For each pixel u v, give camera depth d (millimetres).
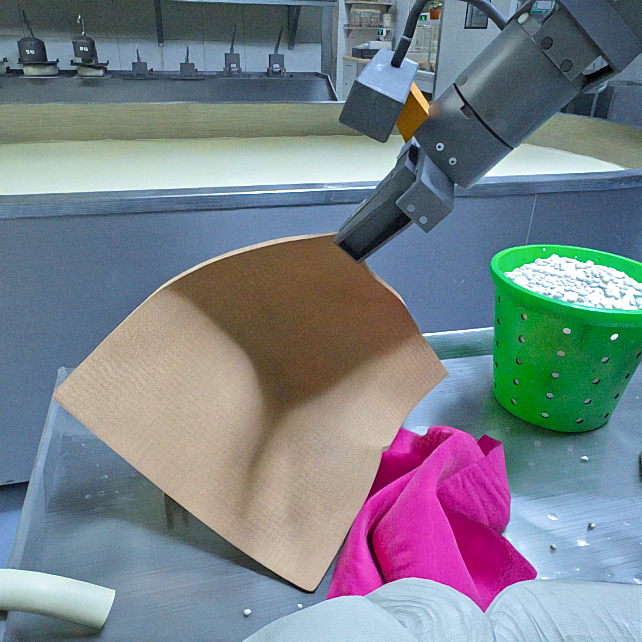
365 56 6757
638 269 635
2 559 1442
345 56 7335
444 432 502
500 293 605
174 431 466
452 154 350
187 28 3971
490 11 362
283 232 1366
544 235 1567
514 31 321
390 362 573
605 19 285
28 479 1491
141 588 426
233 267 463
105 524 479
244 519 452
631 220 1644
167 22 3923
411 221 370
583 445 597
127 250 1289
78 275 1286
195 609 412
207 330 485
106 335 1367
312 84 3953
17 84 3496
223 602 418
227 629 400
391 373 574
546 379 586
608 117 4464
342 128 2974
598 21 285
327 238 427
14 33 3729
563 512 511
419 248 1483
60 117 2616
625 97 4428
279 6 4057
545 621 236
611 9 284
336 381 545
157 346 469
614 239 1648
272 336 515
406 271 1504
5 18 3681
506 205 1493
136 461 454
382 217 406
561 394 587
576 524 499
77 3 3744
